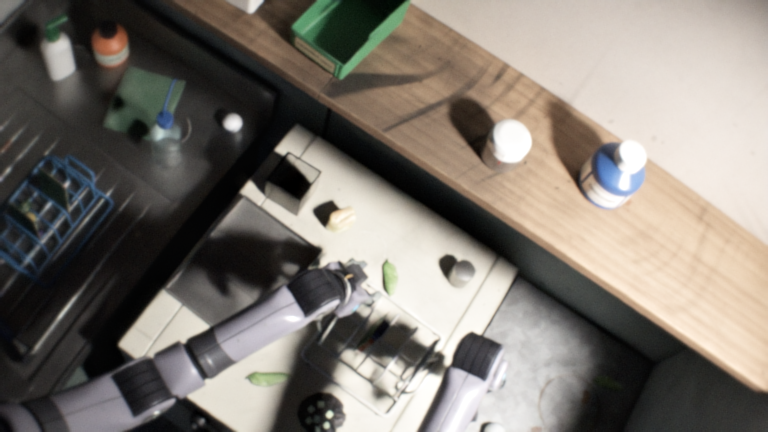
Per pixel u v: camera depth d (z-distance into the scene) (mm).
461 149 1153
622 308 1615
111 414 991
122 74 1726
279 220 1523
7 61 1674
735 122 1061
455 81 1203
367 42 1133
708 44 986
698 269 1157
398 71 1188
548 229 1128
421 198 1717
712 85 1036
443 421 1120
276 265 1500
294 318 1152
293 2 1203
